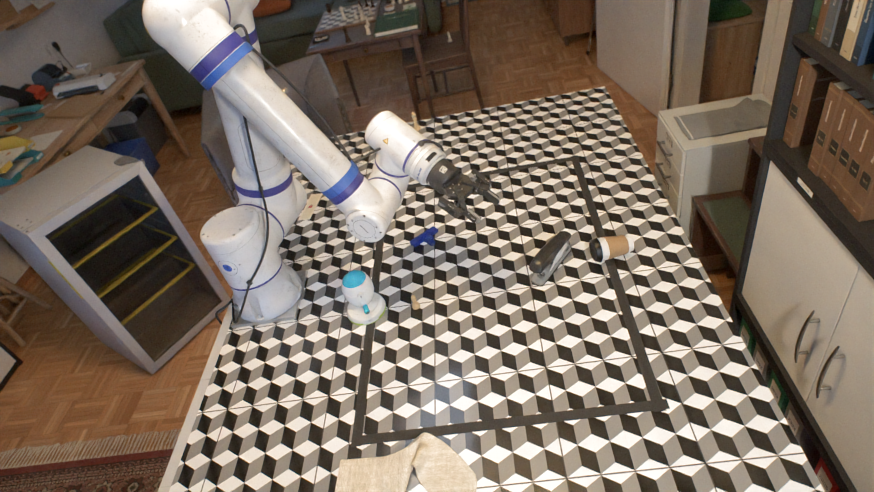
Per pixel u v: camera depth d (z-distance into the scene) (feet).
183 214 11.565
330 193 4.168
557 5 13.415
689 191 6.762
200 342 8.574
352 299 4.834
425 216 5.910
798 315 4.426
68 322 9.586
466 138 6.969
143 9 3.498
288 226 5.219
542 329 4.469
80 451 7.439
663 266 4.725
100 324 7.770
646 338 4.212
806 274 4.206
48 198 7.020
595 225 5.281
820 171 3.920
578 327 4.414
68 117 10.210
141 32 14.023
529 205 5.707
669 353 4.075
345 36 10.697
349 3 15.854
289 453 4.062
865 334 3.594
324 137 4.088
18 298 10.288
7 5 10.559
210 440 4.283
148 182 7.465
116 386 8.215
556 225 5.391
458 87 13.572
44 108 10.901
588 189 5.716
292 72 10.173
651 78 10.564
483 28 16.207
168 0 3.433
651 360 4.060
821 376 4.013
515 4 17.209
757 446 3.454
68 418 7.924
